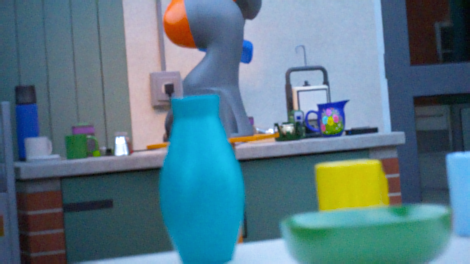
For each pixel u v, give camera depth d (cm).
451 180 158.9
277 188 443.5
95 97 479.5
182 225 147.7
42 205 412.9
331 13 516.5
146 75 486.2
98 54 481.0
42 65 472.9
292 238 123.6
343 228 119.6
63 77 475.1
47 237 412.8
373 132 469.3
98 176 420.5
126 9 485.0
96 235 418.9
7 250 407.0
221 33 391.6
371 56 521.9
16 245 407.8
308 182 448.0
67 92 475.3
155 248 426.0
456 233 158.9
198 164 147.6
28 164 415.6
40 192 413.6
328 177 159.1
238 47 395.1
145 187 426.1
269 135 397.4
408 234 120.0
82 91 477.8
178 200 147.5
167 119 449.3
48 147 443.2
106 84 480.9
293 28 509.9
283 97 506.4
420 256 121.2
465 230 157.2
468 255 139.3
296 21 510.6
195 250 148.1
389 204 458.9
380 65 523.5
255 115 501.5
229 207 148.2
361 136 453.4
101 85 480.6
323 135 458.4
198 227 147.3
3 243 406.7
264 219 441.0
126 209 423.2
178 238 148.7
